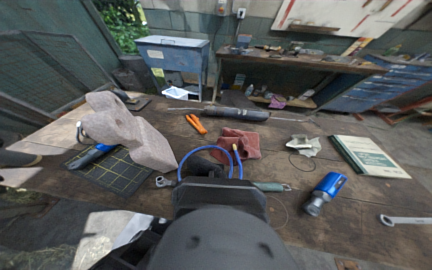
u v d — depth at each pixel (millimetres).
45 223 828
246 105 1097
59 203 912
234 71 1874
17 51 1019
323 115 1905
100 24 1546
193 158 303
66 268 696
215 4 1218
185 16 1347
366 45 1312
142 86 2019
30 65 1066
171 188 319
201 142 433
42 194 951
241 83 1858
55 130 436
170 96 1586
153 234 627
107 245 769
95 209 898
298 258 774
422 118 1967
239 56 1172
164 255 50
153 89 2205
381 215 294
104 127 119
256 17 1256
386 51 1260
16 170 330
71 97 1487
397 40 1233
